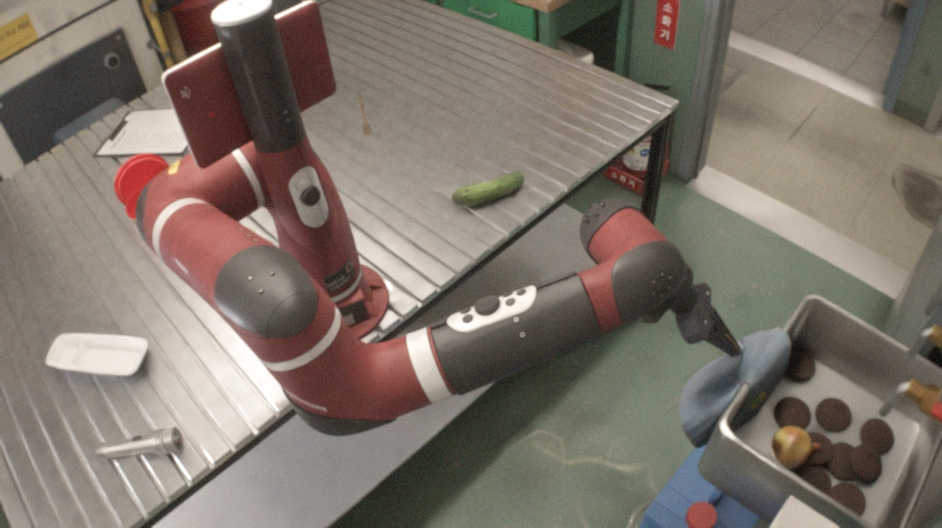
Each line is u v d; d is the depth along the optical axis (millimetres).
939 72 2559
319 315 663
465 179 1453
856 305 2091
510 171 1461
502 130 1572
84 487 980
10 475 996
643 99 1628
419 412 1701
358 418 730
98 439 1060
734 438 906
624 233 784
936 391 658
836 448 1007
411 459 1856
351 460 1615
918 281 1556
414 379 727
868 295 2116
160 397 1119
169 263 799
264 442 1664
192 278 728
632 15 2290
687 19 2143
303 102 960
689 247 2347
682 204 2507
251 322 644
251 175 962
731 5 2082
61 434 1055
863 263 2214
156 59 2377
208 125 858
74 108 2192
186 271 741
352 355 710
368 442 1648
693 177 2602
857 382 1094
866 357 1048
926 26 2486
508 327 722
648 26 2283
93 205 1515
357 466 1602
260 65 813
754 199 2492
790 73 3150
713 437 955
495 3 2046
